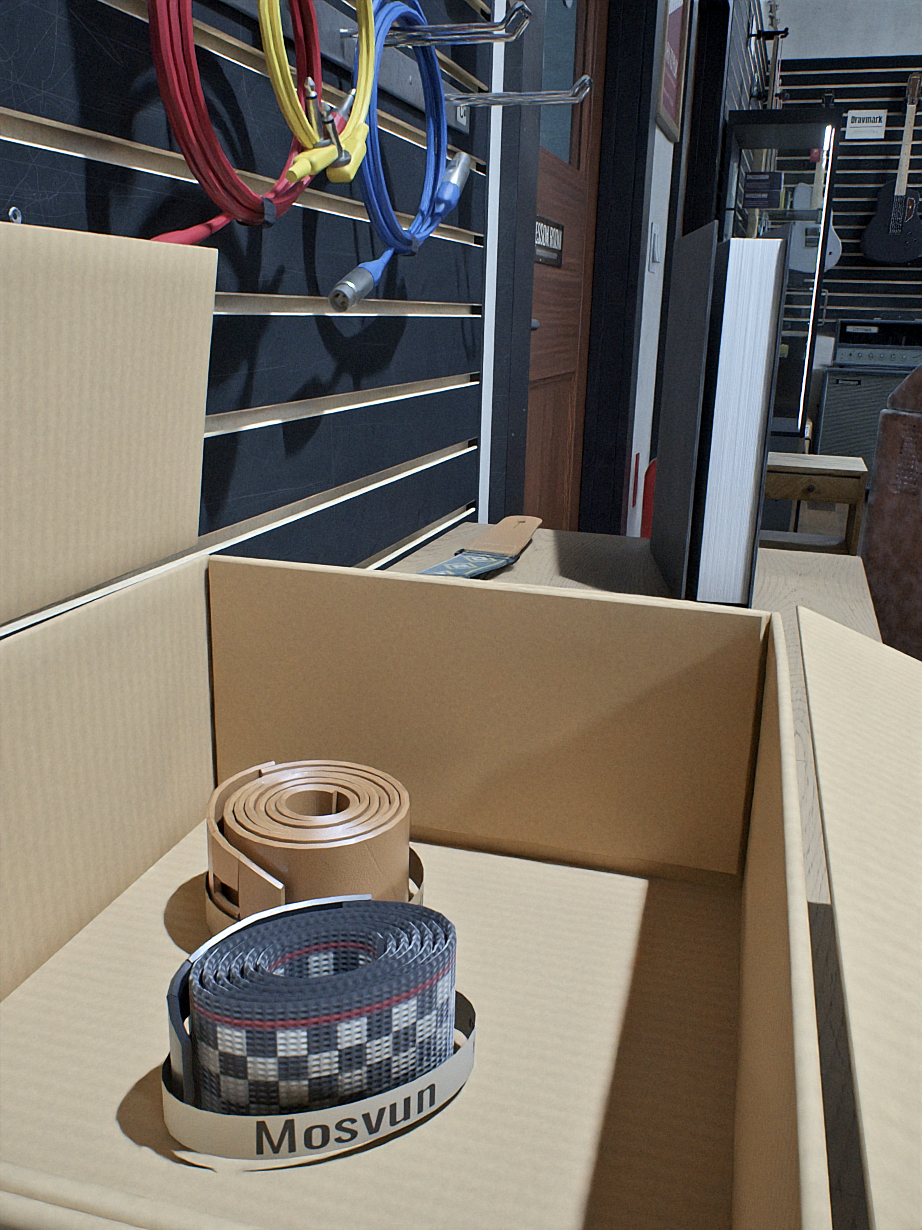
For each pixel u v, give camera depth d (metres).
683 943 0.413
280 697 0.483
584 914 0.431
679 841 0.451
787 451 4.107
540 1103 0.328
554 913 0.431
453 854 0.476
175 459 0.447
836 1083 0.346
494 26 0.752
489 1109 0.325
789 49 6.094
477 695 0.456
